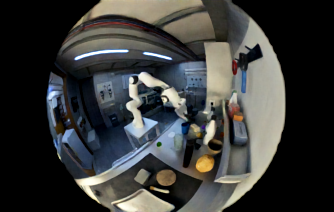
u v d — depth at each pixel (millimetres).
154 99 2964
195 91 2580
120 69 2119
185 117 682
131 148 1381
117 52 1021
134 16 302
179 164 359
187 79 2513
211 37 708
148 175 270
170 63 2844
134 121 961
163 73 3232
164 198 137
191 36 807
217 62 685
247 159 80
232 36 267
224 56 595
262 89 88
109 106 1970
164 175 282
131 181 225
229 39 389
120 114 2529
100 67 1417
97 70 1530
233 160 122
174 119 2516
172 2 167
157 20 446
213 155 341
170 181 241
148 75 678
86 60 639
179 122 826
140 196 132
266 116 56
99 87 1745
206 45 680
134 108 850
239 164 90
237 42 230
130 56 1459
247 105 234
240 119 251
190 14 321
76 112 840
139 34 566
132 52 1254
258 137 75
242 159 99
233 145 180
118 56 1229
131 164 352
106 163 829
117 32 389
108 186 113
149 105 2905
